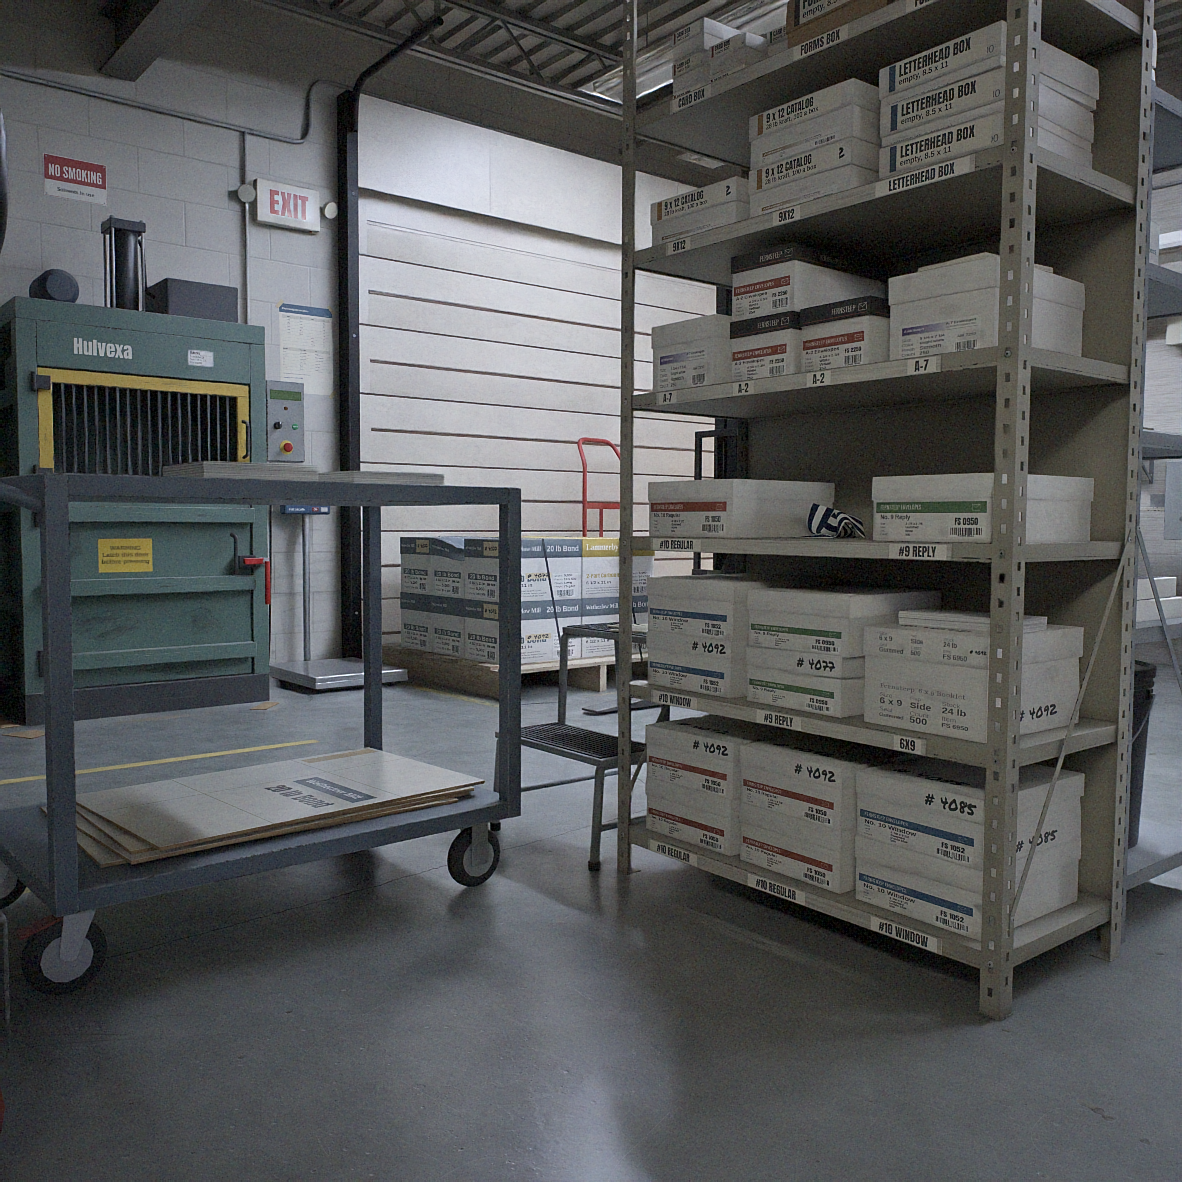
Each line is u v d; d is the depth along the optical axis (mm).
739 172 7216
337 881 2291
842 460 2344
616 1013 1682
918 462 2195
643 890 2245
